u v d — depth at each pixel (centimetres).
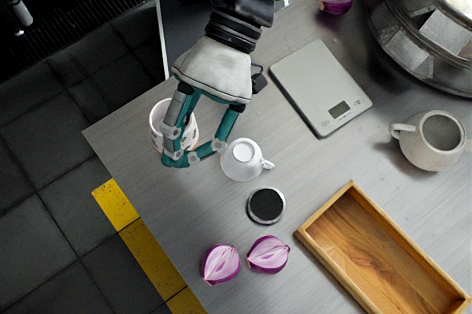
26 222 169.2
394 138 101.2
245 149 91.5
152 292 164.0
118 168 95.5
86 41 194.2
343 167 98.4
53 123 181.9
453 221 96.0
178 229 92.2
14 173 174.7
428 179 98.6
